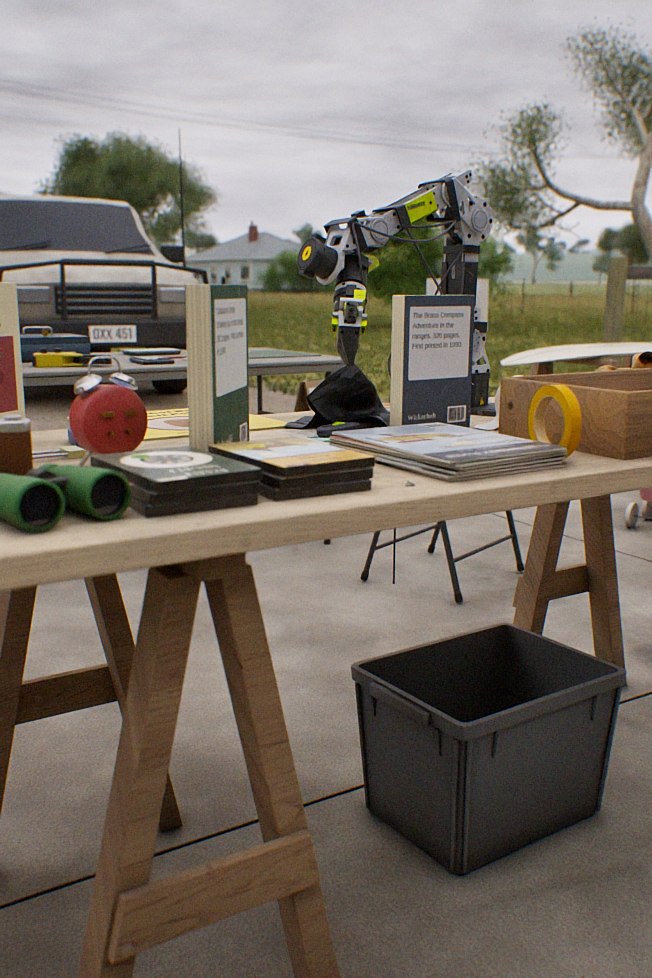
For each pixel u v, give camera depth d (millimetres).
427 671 1913
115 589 1643
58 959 1455
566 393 1345
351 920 1542
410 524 1140
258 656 1131
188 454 1182
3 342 1487
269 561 3528
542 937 1507
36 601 3075
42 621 2893
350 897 1599
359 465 1167
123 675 1682
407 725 1692
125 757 1098
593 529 2306
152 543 964
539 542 2222
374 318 29499
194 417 1286
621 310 6607
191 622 1074
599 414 1418
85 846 1741
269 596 3131
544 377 1633
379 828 1800
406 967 1439
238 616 1106
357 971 1430
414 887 1626
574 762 1767
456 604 3062
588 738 1775
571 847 1746
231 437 1372
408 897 1600
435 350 1619
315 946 1265
